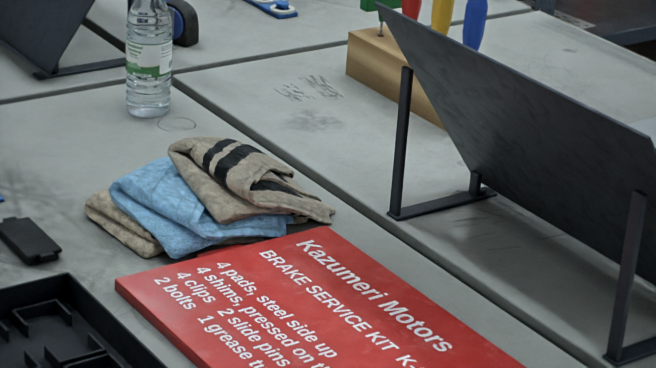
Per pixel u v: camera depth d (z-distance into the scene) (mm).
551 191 1788
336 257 1757
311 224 1864
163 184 1795
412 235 1856
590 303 1725
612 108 2284
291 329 1602
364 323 1623
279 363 1539
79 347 1565
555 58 2472
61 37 2240
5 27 2356
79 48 2376
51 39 2256
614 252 1775
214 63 2360
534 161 1756
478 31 2114
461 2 2712
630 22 4786
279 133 2117
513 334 1651
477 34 2116
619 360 1605
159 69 2108
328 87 2290
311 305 1651
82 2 2238
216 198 1777
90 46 2388
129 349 1535
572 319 1689
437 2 2158
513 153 1793
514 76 1604
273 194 1820
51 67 2228
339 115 2191
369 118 2188
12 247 1752
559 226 1863
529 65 2434
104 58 2343
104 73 2285
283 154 2071
